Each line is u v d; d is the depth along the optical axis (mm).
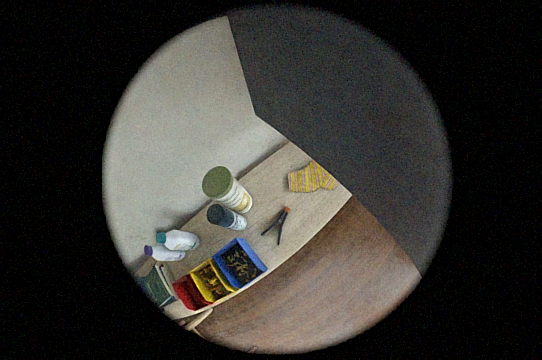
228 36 174
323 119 157
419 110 53
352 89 96
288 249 397
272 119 271
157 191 323
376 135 107
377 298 361
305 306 421
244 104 355
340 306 392
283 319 396
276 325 380
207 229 452
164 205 376
